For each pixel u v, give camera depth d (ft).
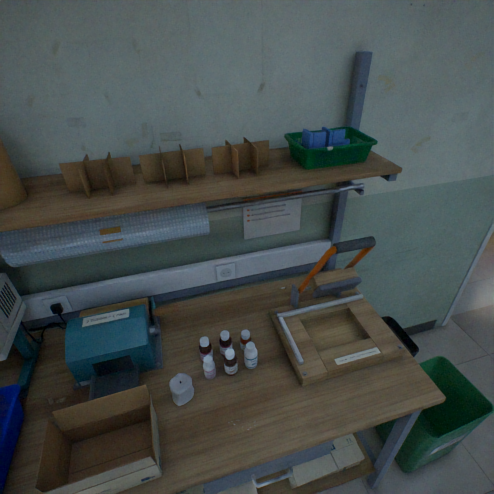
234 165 3.219
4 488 2.851
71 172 2.926
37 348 3.973
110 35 2.903
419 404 3.391
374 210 5.002
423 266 6.173
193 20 3.012
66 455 2.949
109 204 2.798
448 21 3.681
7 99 2.954
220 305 4.607
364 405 3.394
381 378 3.641
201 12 2.995
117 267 4.284
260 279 4.998
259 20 3.159
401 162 4.625
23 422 3.316
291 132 3.903
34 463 3.007
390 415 3.304
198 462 2.988
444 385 5.428
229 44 3.202
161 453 3.056
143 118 3.361
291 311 4.196
